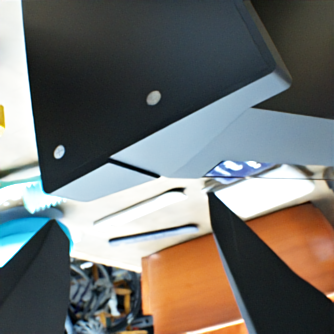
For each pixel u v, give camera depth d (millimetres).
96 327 2751
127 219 538
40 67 189
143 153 156
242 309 85
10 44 261
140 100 152
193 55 144
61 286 110
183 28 150
